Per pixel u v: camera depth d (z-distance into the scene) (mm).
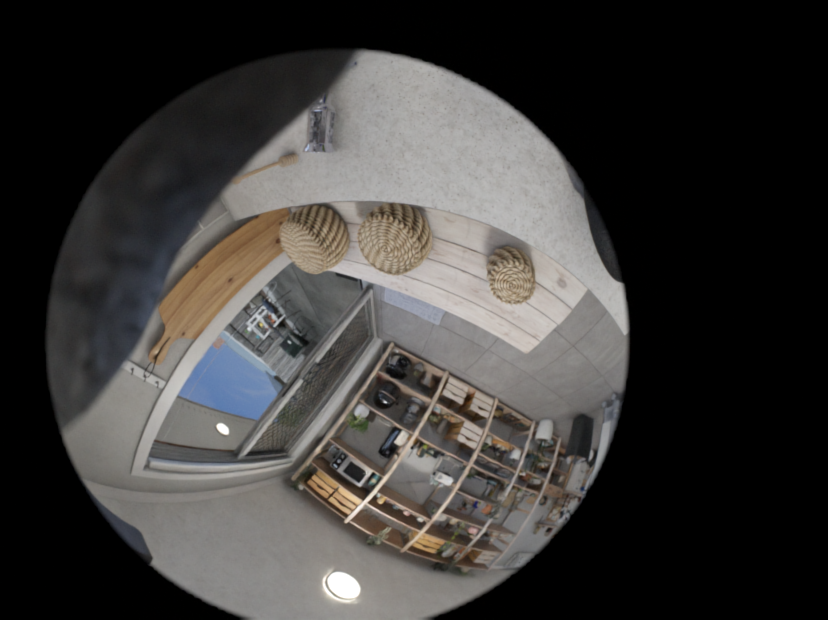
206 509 582
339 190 185
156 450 469
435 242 278
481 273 252
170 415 875
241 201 311
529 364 855
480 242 208
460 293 329
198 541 276
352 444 2167
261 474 1309
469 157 62
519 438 1363
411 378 2459
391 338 2221
